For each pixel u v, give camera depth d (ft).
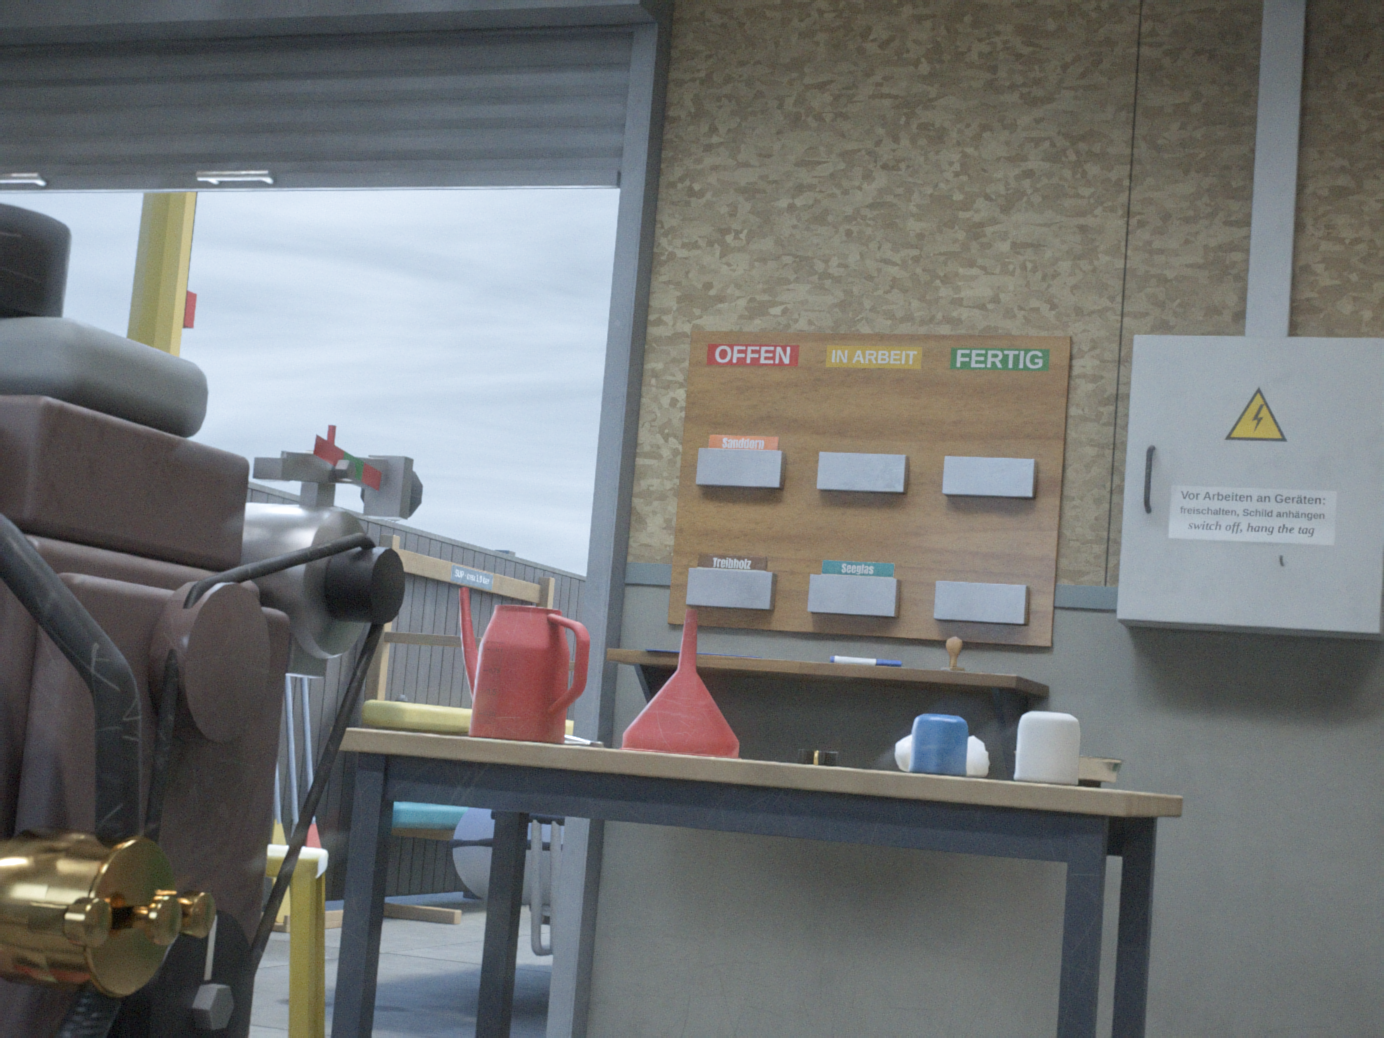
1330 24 14.125
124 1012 4.066
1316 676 13.639
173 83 16.602
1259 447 13.479
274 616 4.624
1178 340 13.721
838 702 14.593
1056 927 13.951
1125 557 13.655
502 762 9.203
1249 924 13.579
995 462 14.300
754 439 14.961
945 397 14.578
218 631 4.256
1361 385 13.331
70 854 3.739
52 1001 3.936
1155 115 14.414
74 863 3.719
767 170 15.239
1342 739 13.542
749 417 15.001
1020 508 14.322
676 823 9.060
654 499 15.196
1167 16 14.473
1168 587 13.547
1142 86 14.467
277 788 29.723
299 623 4.794
